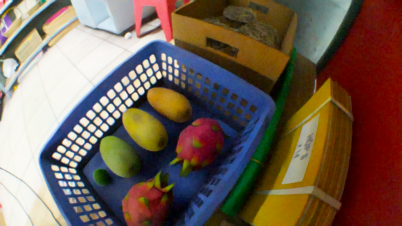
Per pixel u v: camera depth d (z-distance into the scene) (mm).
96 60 795
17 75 706
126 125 320
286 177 203
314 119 216
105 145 289
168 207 235
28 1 499
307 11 476
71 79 725
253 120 319
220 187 200
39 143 508
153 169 338
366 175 109
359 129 178
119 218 270
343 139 149
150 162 346
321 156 142
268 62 300
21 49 658
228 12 475
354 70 249
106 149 280
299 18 535
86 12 817
